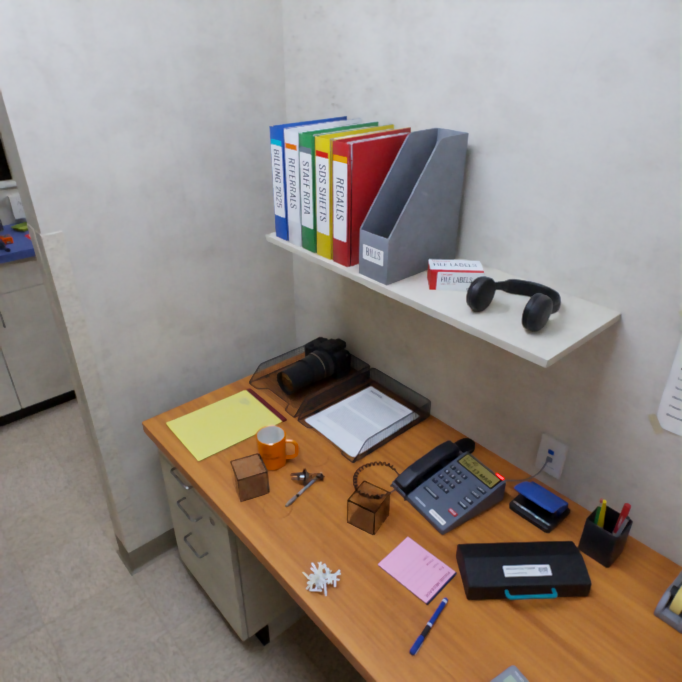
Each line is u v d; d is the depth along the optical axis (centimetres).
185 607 199.2
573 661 108.9
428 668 107.4
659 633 114.0
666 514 126.6
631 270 114.4
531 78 117.0
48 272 153.6
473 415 162.2
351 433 166.2
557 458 142.9
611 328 121.8
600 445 133.5
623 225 112.7
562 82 112.5
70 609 198.5
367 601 119.5
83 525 230.9
